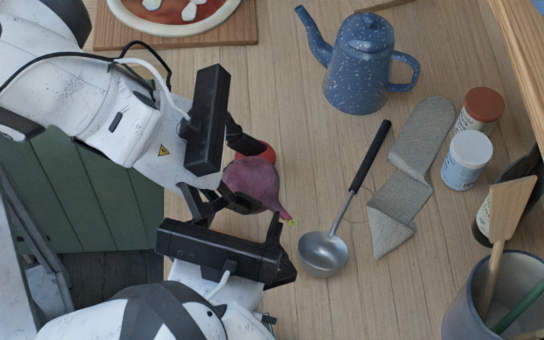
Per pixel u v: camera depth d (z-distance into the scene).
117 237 1.764
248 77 1.160
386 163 1.079
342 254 0.972
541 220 1.036
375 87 1.076
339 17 1.243
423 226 1.022
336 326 0.934
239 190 0.807
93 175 1.494
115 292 1.877
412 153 1.079
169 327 0.480
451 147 1.001
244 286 0.700
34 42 0.620
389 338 0.928
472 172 1.008
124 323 0.483
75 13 0.732
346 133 1.107
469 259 0.996
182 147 0.730
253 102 1.132
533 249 1.009
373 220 0.995
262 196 0.813
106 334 0.491
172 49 1.186
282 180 1.055
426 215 1.033
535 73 0.671
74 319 0.537
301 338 0.923
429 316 0.947
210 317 0.509
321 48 1.101
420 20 1.249
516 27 0.703
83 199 1.581
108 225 1.714
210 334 0.501
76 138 0.688
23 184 1.501
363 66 1.035
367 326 0.936
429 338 0.930
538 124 0.644
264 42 1.203
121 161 0.645
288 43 1.204
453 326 0.867
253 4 1.233
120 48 1.174
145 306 0.486
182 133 0.724
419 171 1.048
